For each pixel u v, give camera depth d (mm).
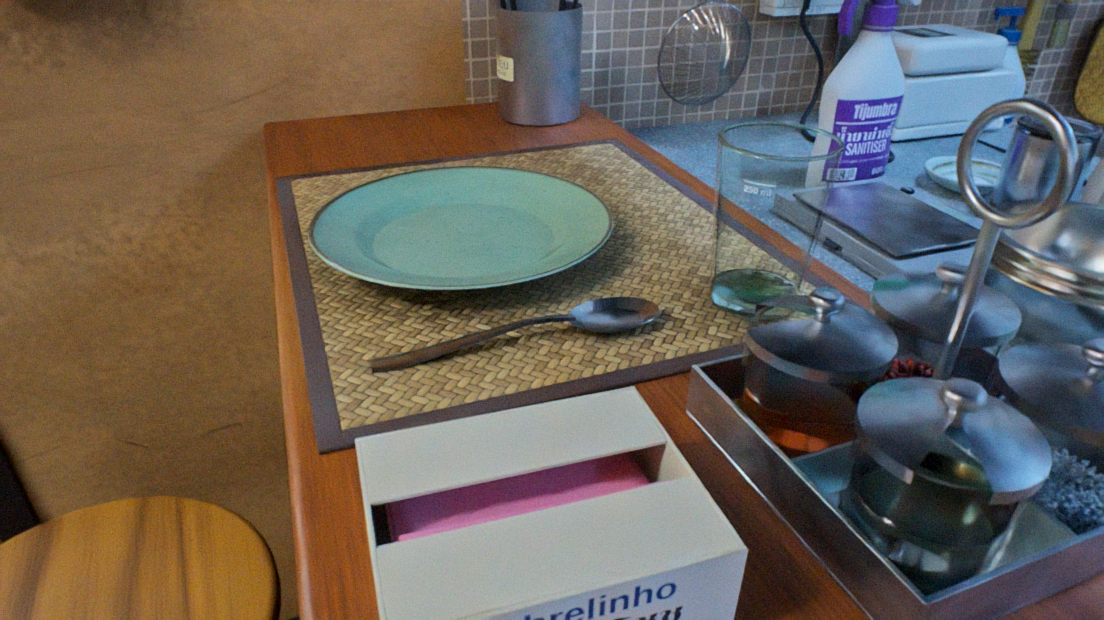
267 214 934
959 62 949
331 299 504
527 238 577
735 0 1002
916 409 288
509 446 304
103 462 1027
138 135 841
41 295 891
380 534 326
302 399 412
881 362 324
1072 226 603
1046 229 608
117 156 844
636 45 987
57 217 855
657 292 514
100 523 725
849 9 725
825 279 537
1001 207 591
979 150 967
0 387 929
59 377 948
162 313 952
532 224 600
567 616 246
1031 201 602
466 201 636
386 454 299
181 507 744
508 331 449
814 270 549
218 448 1078
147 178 867
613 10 953
